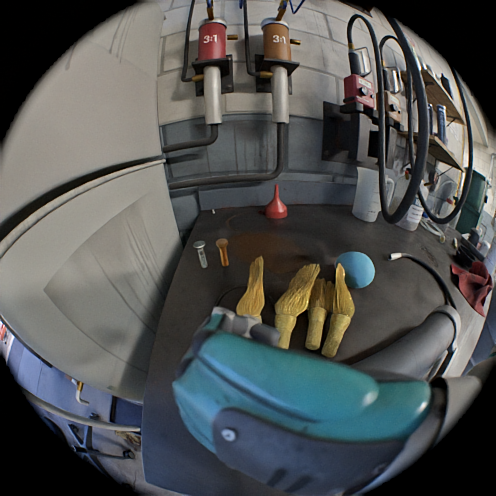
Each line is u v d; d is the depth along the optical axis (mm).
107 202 183
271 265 293
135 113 204
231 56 256
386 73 179
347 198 565
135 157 246
